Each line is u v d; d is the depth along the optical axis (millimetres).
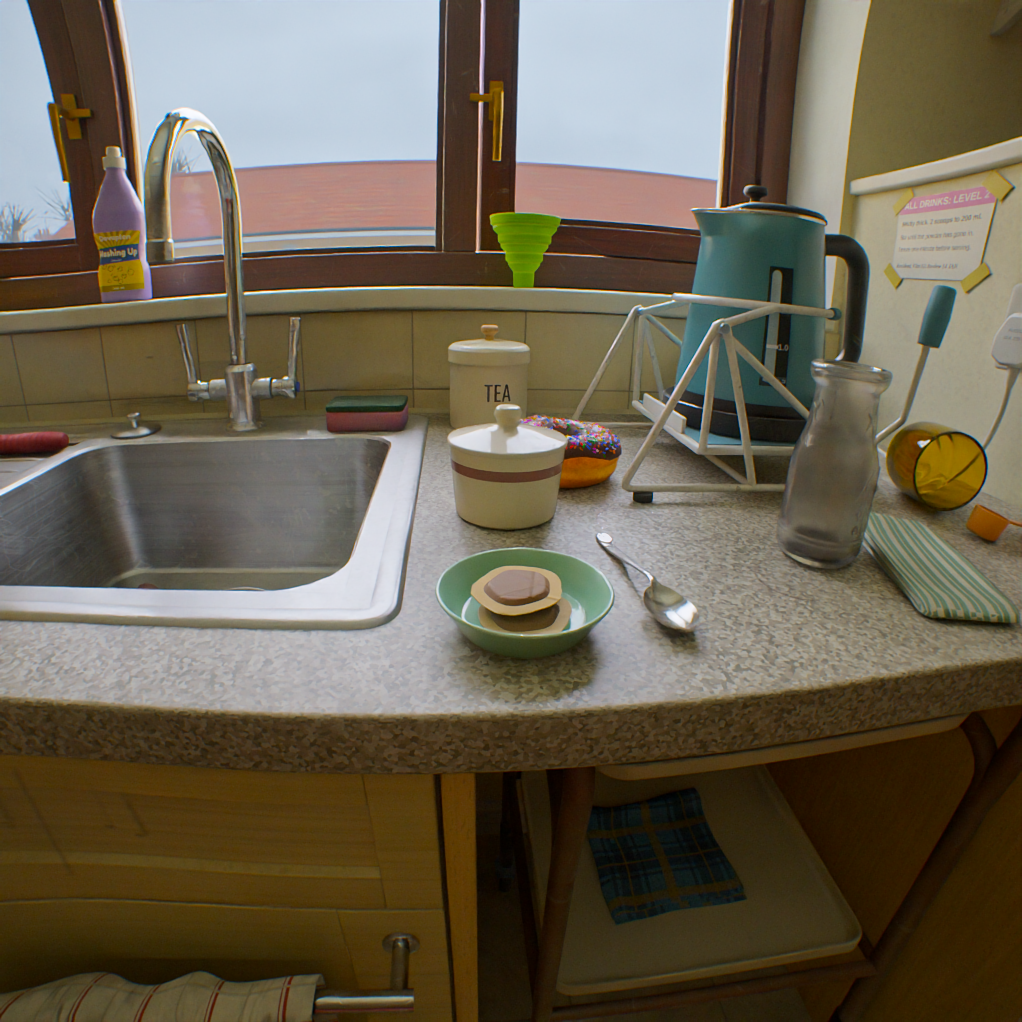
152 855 303
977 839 512
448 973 360
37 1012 276
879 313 711
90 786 269
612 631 310
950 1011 539
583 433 548
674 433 551
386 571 360
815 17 743
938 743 573
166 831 295
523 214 719
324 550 710
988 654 278
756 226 477
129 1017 273
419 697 257
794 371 504
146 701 238
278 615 308
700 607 334
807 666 277
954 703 279
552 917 427
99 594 318
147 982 357
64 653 264
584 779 354
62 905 306
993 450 537
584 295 748
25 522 512
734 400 524
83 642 275
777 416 516
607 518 459
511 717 249
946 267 582
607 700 257
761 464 610
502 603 300
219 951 334
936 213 588
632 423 704
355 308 730
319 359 761
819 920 596
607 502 491
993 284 523
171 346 732
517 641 269
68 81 728
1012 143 483
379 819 288
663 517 463
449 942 375
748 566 383
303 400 779
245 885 306
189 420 755
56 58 717
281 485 681
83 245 818
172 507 676
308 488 685
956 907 532
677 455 631
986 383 542
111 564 662
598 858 687
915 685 269
